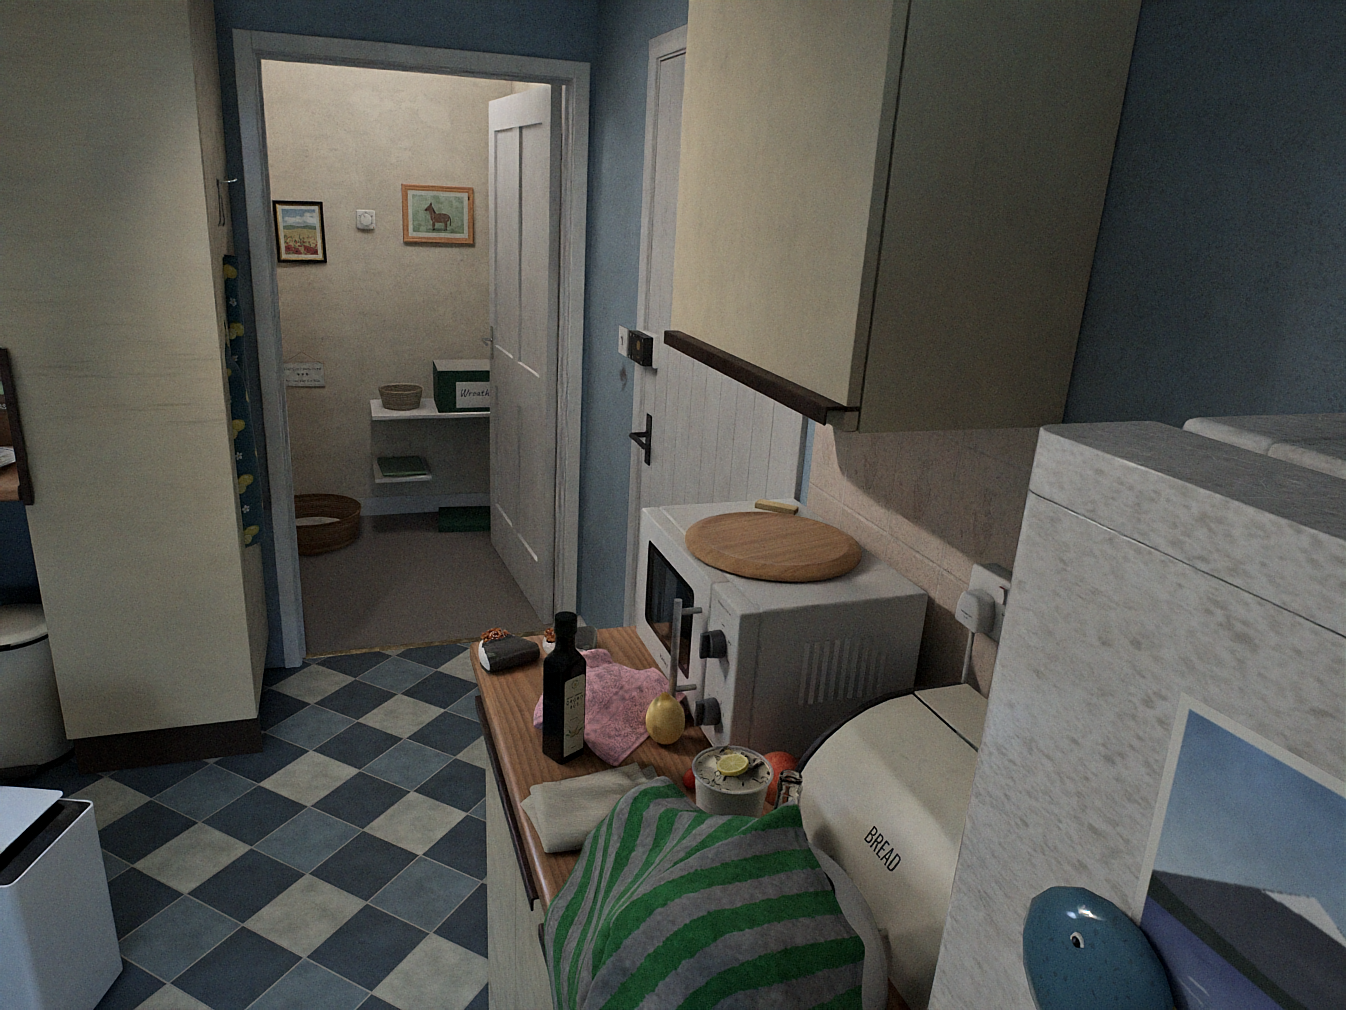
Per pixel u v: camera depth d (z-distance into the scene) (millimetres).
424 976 2061
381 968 2075
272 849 2421
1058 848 316
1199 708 259
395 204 4419
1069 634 306
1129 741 284
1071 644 305
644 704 1416
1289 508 241
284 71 4094
